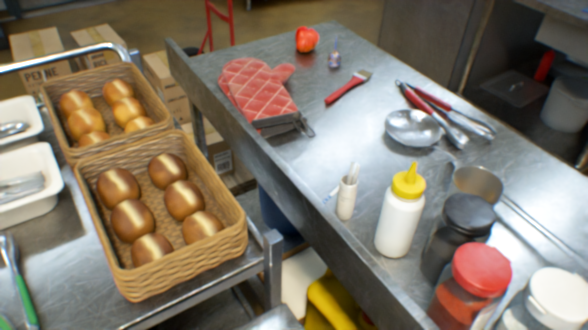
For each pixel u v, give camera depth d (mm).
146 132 912
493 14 2293
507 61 2657
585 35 1835
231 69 1232
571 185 977
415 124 1123
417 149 1059
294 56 1388
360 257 726
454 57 2351
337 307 1173
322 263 1580
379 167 1009
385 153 1046
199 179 903
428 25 2427
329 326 1193
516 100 2382
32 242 784
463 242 756
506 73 2590
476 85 2496
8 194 821
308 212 839
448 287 690
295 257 1598
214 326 1033
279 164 890
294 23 3611
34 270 741
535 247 847
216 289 738
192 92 1229
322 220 799
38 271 739
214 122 1150
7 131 967
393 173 995
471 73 2517
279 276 767
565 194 955
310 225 852
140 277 662
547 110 2204
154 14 3691
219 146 1918
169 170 857
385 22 2703
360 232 866
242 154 1049
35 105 984
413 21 2509
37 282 724
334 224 776
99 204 847
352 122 1135
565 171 1011
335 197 936
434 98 1182
